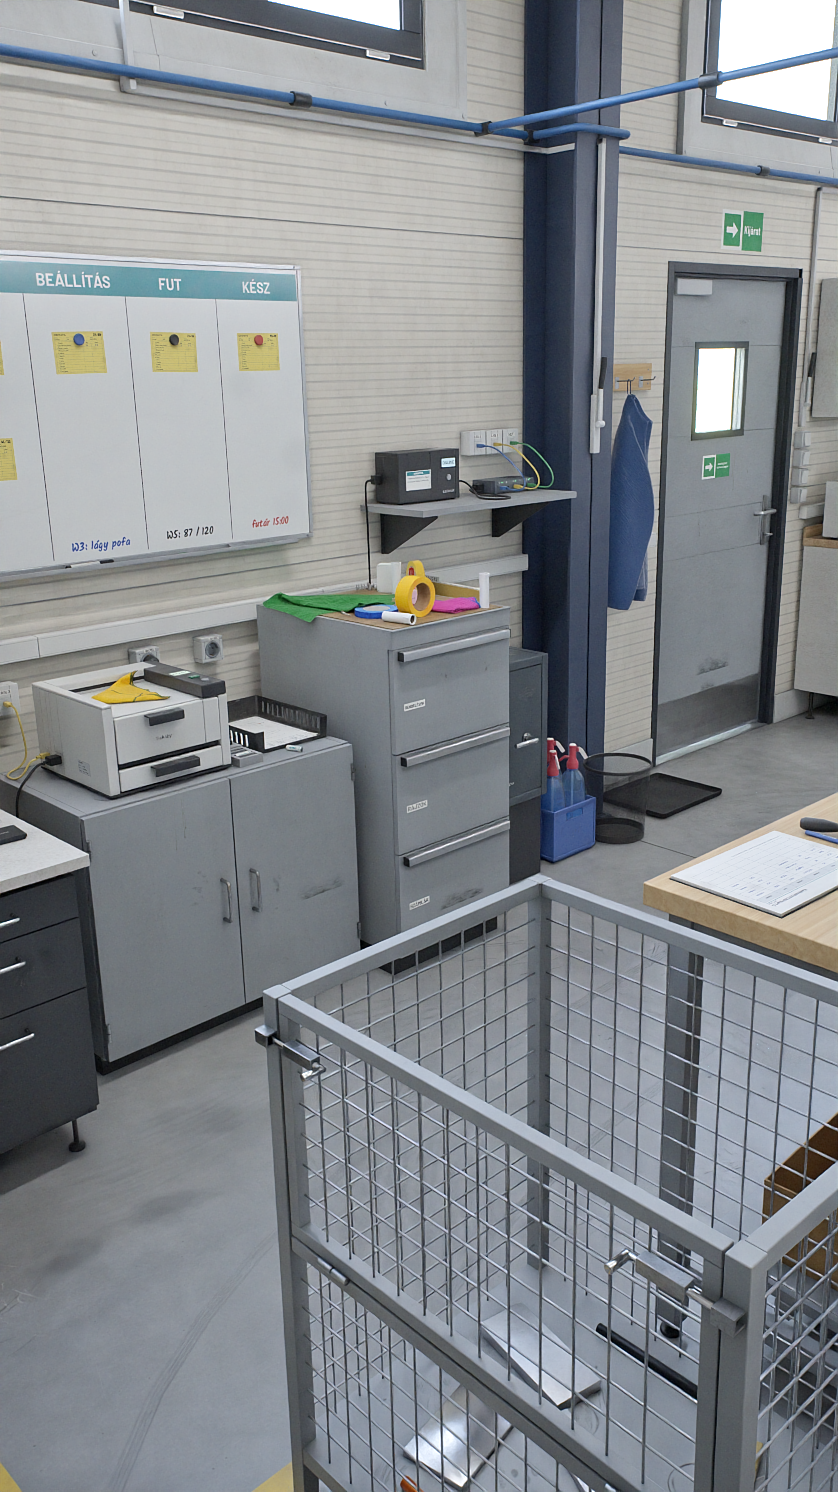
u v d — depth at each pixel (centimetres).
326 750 344.6
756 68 333.3
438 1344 160.2
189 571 367.9
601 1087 309.9
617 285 473.4
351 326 391.0
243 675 389.0
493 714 369.3
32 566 332.3
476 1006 350.2
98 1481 204.4
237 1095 310.0
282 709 378.9
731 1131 291.4
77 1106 281.6
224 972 334.2
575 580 454.0
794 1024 337.5
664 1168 221.4
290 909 346.0
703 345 525.4
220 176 349.6
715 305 526.1
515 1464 189.9
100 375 334.8
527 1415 149.6
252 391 368.7
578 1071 317.1
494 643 363.3
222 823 323.6
